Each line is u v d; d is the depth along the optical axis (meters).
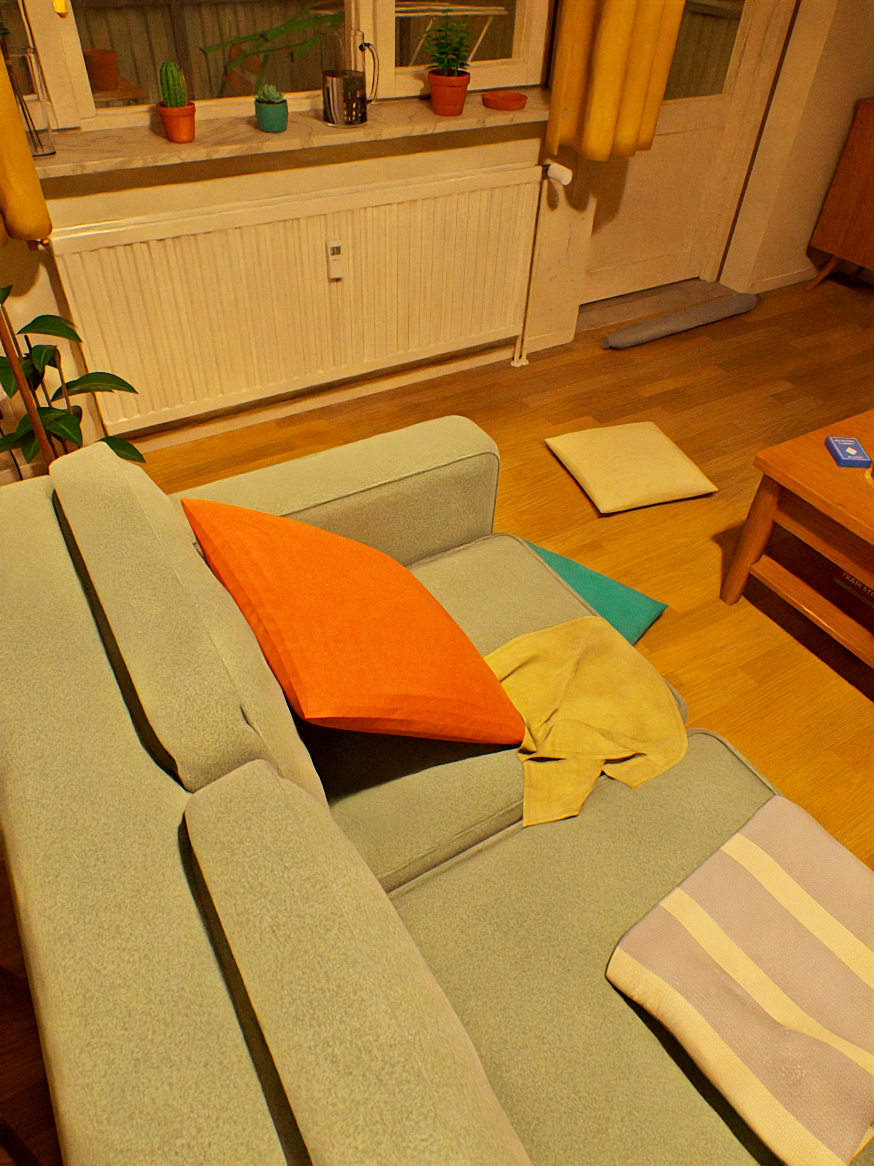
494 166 2.307
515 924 0.891
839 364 2.906
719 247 3.341
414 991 0.506
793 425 2.572
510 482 2.282
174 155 1.804
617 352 2.920
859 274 3.527
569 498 2.234
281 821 0.561
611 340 2.894
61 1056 0.494
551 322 2.875
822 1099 0.737
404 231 2.220
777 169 3.037
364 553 1.092
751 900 0.909
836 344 3.030
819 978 0.847
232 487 1.229
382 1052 0.454
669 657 1.794
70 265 1.829
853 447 1.653
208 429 2.394
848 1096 0.732
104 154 1.769
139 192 1.908
